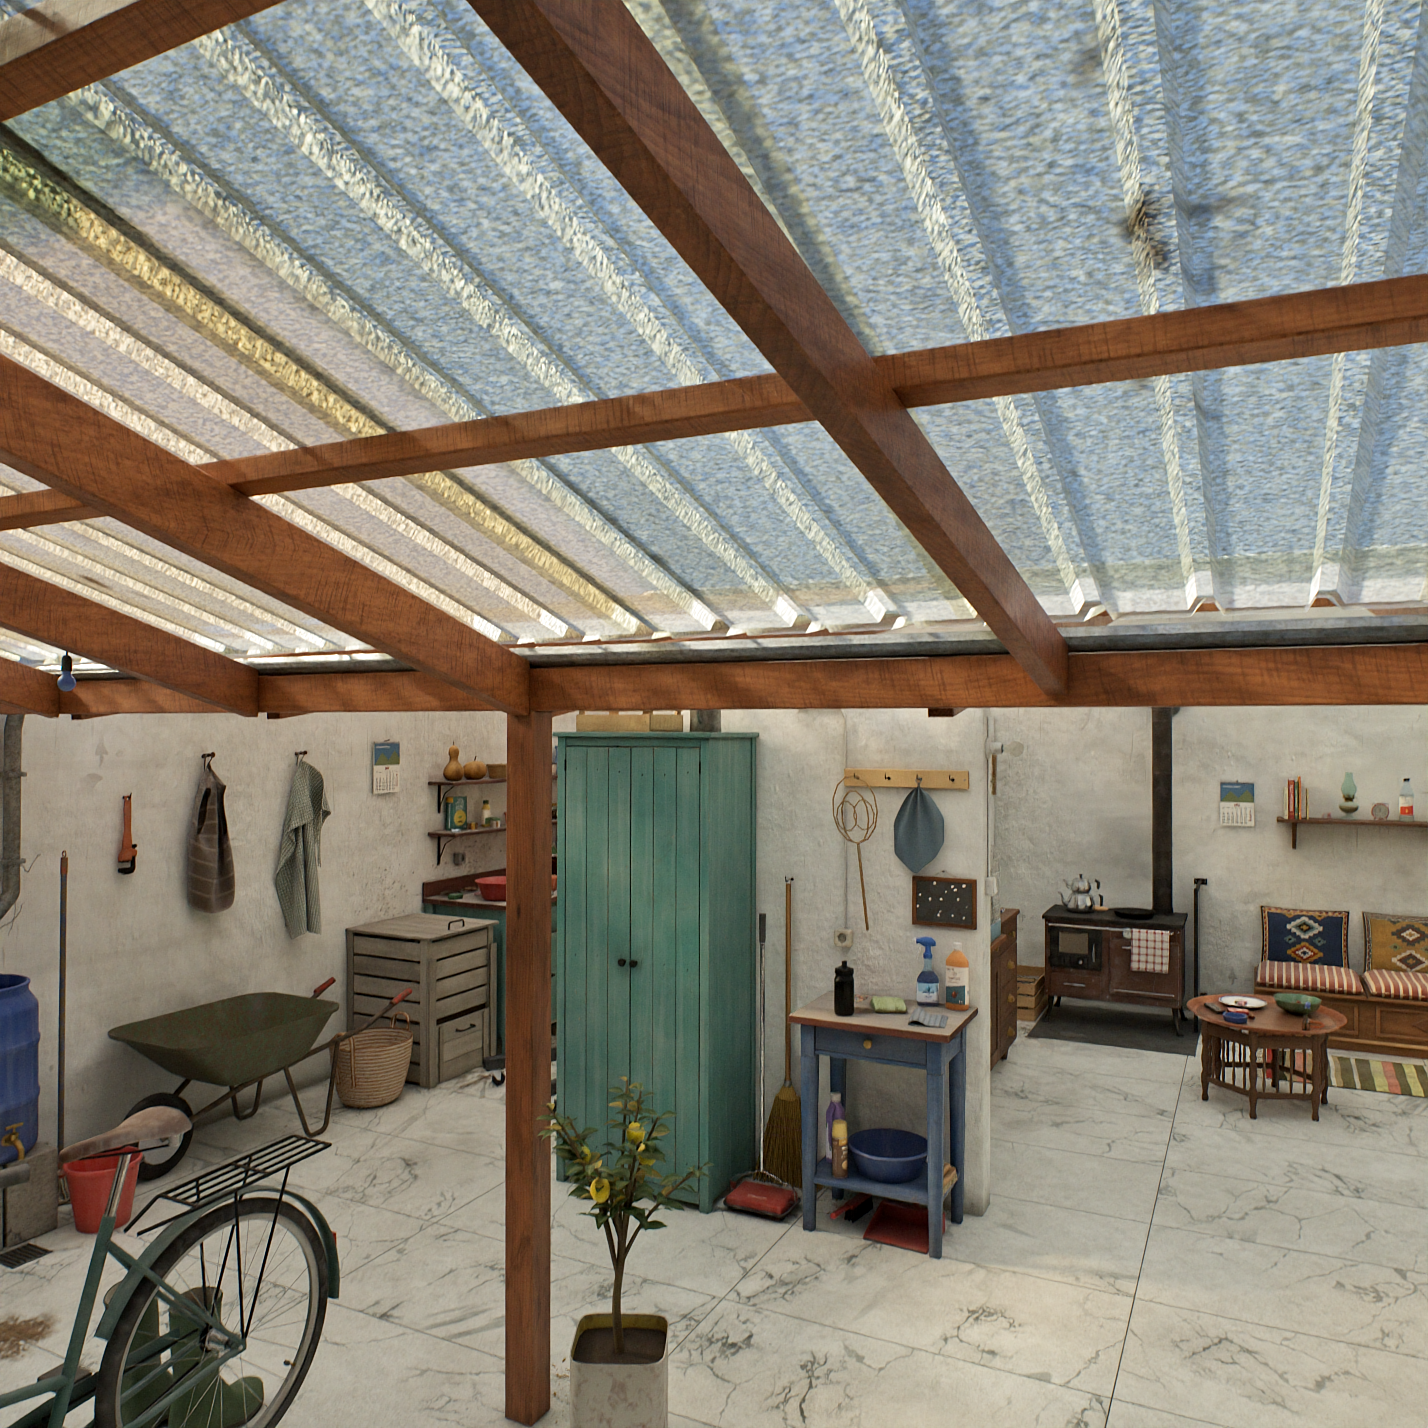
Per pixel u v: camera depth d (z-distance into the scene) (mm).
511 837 2923
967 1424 2883
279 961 5460
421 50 1112
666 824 4255
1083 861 7510
